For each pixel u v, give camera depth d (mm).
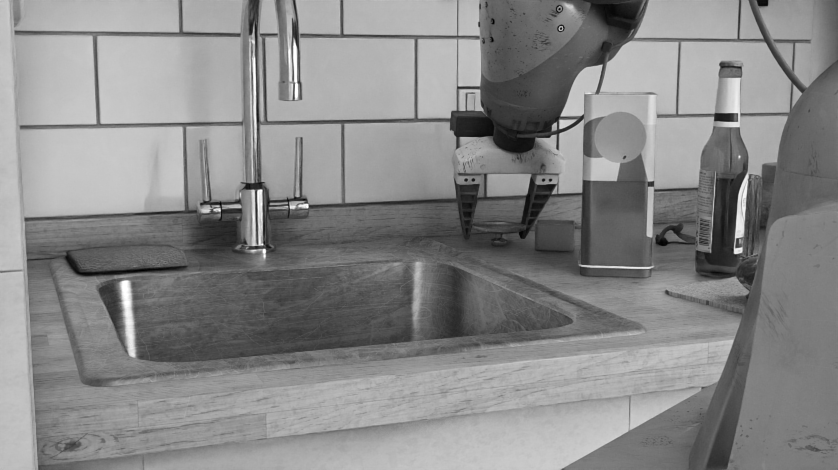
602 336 927
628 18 1197
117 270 1193
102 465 772
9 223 595
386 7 1411
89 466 769
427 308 1288
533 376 860
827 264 429
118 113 1312
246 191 1305
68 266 1234
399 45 1424
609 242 1186
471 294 1213
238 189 1311
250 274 1221
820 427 438
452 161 1337
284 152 1391
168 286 1190
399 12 1418
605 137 1170
